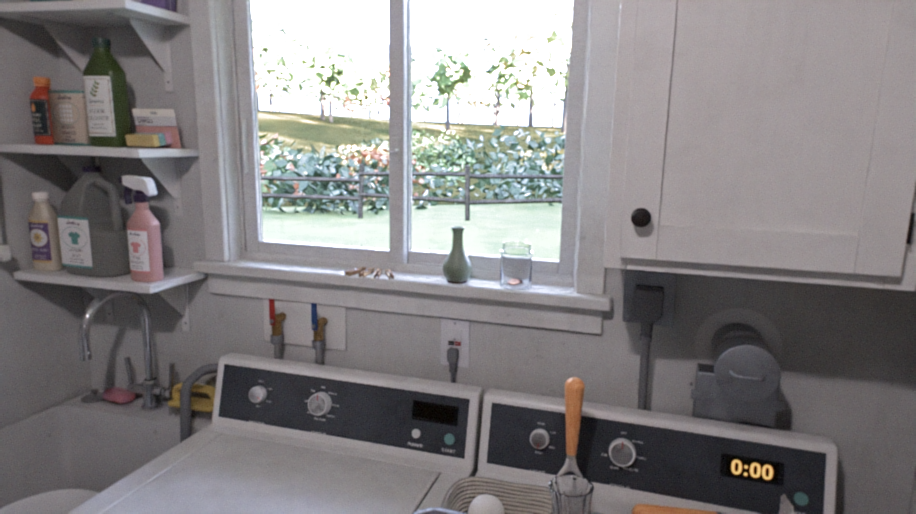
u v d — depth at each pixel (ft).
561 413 4.377
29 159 5.438
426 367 5.061
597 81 4.227
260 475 4.398
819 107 2.997
